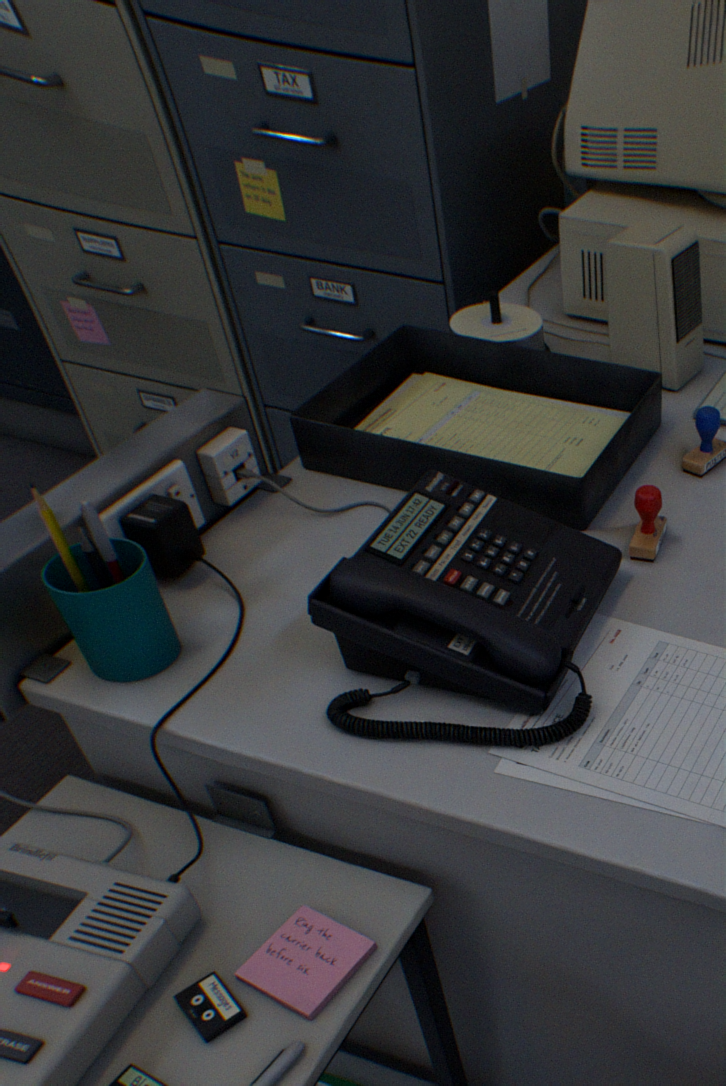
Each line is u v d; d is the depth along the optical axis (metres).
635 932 0.847
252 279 1.791
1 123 1.756
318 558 1.029
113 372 2.061
